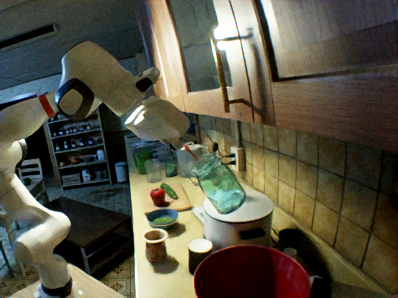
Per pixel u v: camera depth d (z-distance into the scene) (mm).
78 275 999
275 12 229
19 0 1429
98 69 446
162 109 396
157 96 1280
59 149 4629
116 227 2029
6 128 660
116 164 4438
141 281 699
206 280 513
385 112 103
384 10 82
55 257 789
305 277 329
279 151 678
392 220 223
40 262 705
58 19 1918
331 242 406
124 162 4427
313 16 164
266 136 758
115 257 2214
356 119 138
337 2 125
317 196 480
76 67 463
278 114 285
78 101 491
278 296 396
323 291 192
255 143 856
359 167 318
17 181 814
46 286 766
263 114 330
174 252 800
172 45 827
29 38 2074
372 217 276
